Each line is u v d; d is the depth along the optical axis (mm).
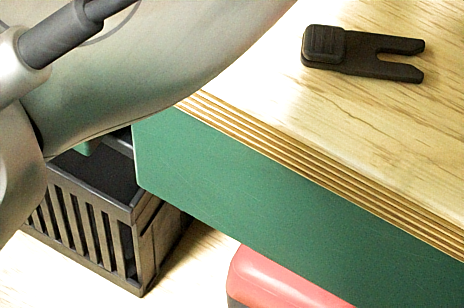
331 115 415
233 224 556
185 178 543
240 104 417
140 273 1052
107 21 218
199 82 233
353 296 548
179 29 226
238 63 424
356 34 426
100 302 1096
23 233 1125
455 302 493
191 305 1098
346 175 415
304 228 515
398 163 407
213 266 1117
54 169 936
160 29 223
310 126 413
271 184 497
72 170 1150
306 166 426
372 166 406
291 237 531
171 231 1080
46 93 213
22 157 205
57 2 214
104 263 1068
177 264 1117
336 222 493
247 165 495
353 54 422
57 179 946
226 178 517
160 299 1100
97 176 1148
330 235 507
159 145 528
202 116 440
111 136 602
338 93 419
